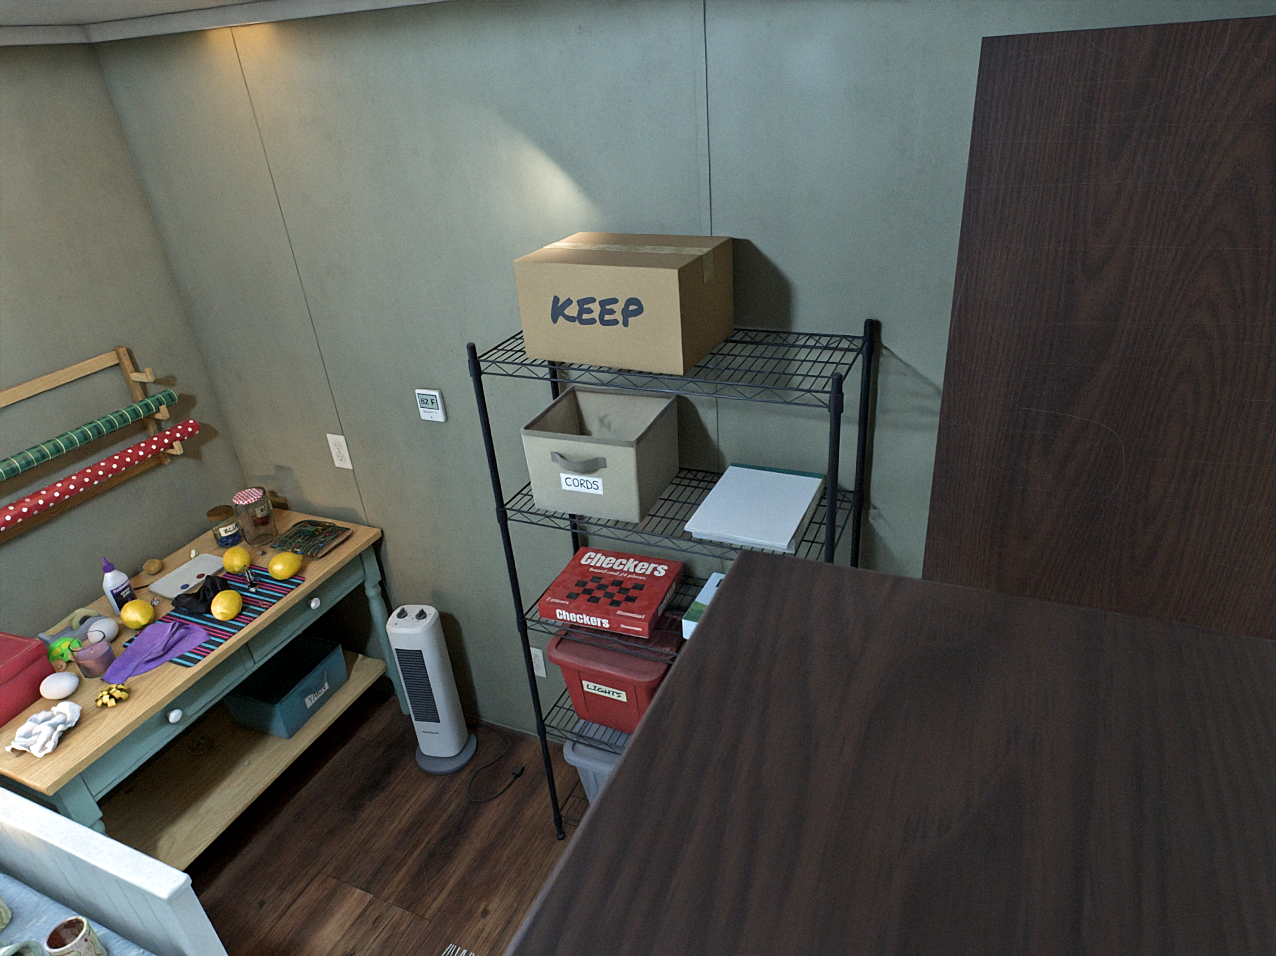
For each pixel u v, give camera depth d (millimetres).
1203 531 1461
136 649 2086
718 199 1641
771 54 1477
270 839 2467
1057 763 262
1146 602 1563
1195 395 1361
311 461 2561
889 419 1712
